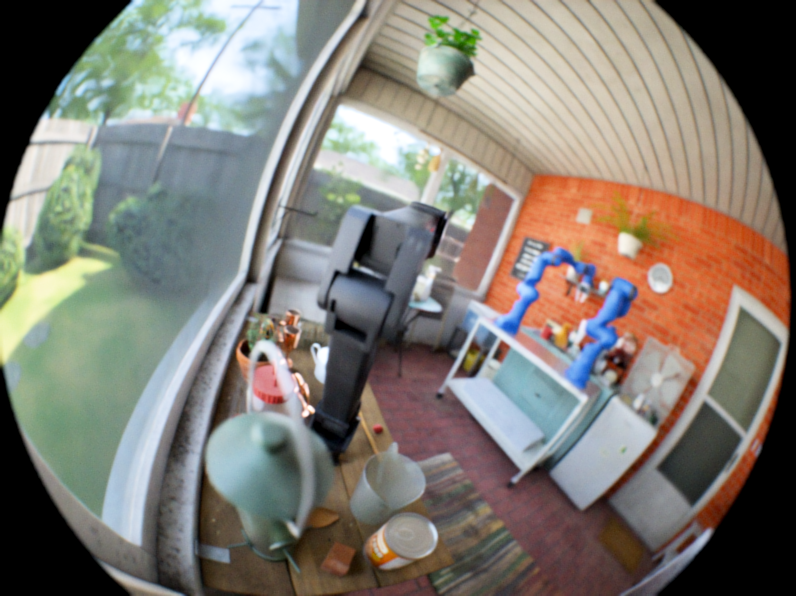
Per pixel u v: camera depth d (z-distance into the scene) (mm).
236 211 623
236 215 638
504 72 1136
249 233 882
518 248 2836
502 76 1193
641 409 975
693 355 828
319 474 133
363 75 1672
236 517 216
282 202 1885
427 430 1664
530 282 1738
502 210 3181
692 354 839
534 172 2660
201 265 448
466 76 624
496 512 1035
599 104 895
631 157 1142
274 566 166
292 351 704
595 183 1876
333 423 364
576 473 1167
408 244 219
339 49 675
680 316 1008
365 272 251
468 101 1759
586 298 1923
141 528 69
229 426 136
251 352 519
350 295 233
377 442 499
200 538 146
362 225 225
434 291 2798
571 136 1478
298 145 841
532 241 2628
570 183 2184
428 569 226
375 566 214
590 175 1887
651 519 526
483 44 922
